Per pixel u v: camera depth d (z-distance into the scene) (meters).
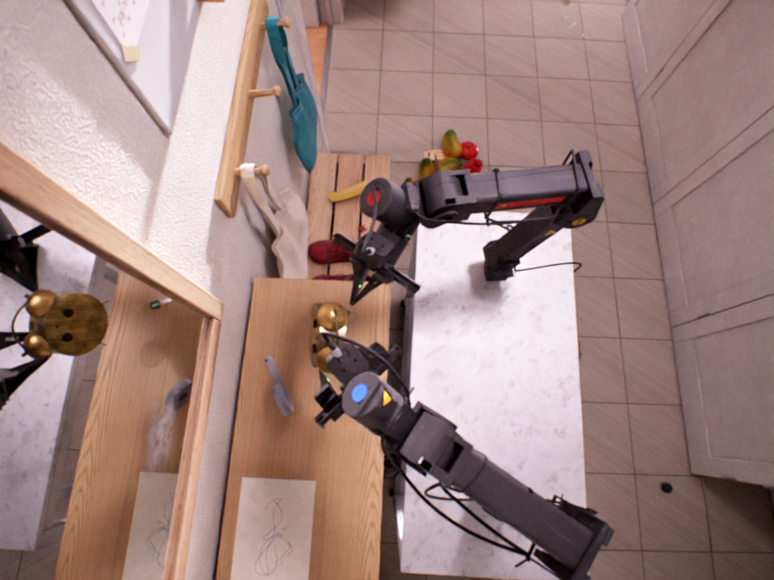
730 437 1.650
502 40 2.538
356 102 2.400
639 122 2.380
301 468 0.974
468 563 0.907
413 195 0.661
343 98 2.407
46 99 0.437
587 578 0.503
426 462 0.571
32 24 0.413
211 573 0.924
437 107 2.395
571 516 0.571
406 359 1.778
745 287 1.603
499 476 0.524
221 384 0.949
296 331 1.064
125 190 0.579
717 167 1.768
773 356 1.477
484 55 2.506
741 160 1.651
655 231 2.191
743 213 1.634
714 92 1.805
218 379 0.931
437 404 1.001
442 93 2.423
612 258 2.146
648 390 1.962
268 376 1.032
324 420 0.647
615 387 1.964
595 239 2.174
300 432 0.996
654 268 2.132
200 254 0.819
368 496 0.958
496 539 0.920
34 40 0.417
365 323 1.071
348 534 0.936
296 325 1.068
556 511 0.522
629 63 2.500
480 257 1.106
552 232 0.818
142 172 0.616
